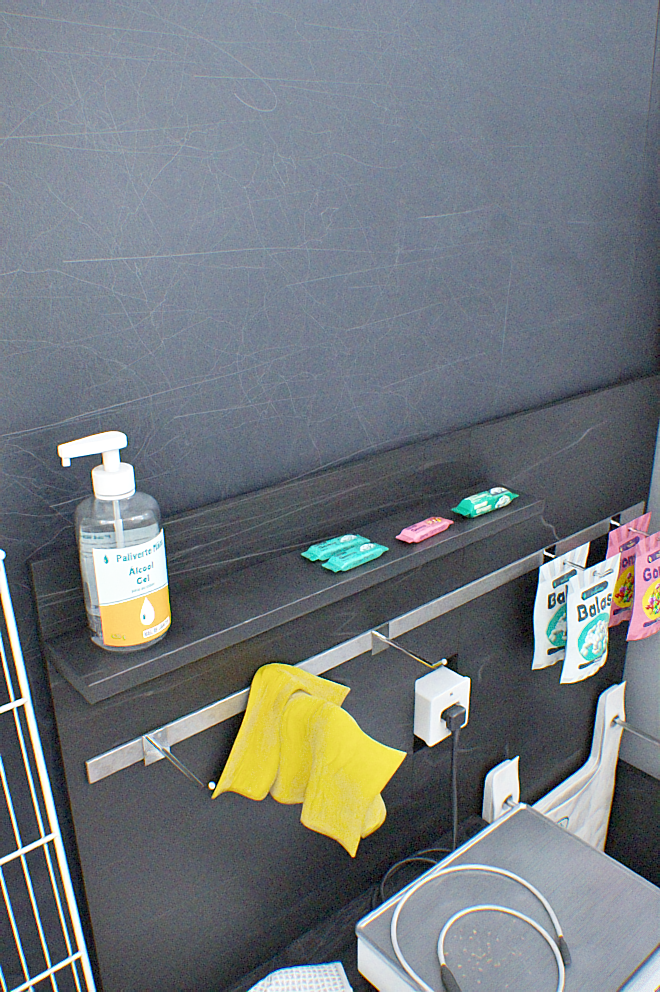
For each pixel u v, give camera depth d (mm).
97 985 878
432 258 908
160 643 699
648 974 923
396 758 802
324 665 940
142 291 695
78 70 610
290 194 765
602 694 1428
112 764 781
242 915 974
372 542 883
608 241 1118
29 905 791
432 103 846
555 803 1396
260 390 805
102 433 648
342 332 852
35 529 691
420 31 810
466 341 982
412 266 891
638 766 1518
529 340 1062
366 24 766
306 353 829
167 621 694
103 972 853
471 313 975
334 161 787
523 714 1282
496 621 1157
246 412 801
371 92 792
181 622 731
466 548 1063
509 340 1035
